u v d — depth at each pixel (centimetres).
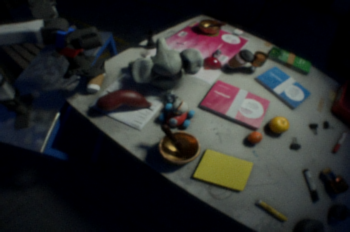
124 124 57.2
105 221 106.4
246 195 47.6
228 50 78.5
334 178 46.7
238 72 72.1
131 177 125.3
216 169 50.0
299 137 58.4
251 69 71.3
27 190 110.6
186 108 53.2
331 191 48.0
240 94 63.8
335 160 54.1
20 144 57.5
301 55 214.5
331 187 46.7
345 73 207.1
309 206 45.5
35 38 35.4
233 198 47.1
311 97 68.5
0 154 122.2
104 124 56.7
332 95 70.5
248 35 87.8
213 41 81.4
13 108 55.5
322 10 319.0
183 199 119.3
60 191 114.1
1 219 94.1
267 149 55.5
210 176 48.9
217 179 48.5
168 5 258.2
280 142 57.0
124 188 120.6
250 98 63.3
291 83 69.2
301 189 48.6
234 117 58.8
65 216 104.7
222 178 48.7
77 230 100.3
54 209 106.2
